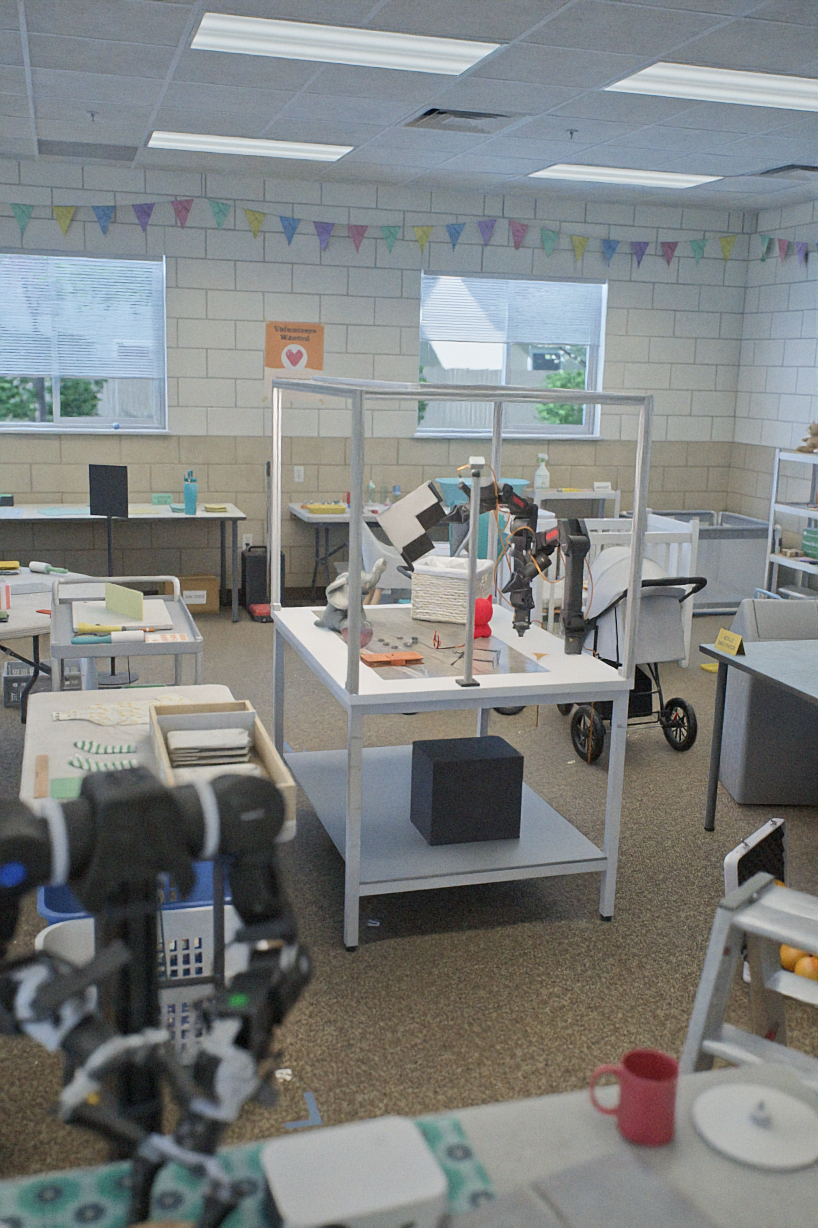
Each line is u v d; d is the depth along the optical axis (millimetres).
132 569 8559
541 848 3872
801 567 8243
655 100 5529
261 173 8035
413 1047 3130
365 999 3359
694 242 9186
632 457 9474
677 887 4149
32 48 4919
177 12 4351
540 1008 3339
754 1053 2200
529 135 6448
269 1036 1503
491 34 4519
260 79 5347
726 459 9713
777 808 4935
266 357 8506
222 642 7542
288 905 1602
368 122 6228
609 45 4618
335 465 8816
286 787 2680
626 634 3682
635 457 9482
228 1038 1400
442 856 3786
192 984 2761
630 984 3484
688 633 7205
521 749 5601
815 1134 1621
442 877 3663
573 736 5523
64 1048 1332
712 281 9347
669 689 6737
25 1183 1491
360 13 4294
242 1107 2857
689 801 4986
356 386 4490
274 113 6072
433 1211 1391
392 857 3767
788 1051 2210
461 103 5717
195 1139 1356
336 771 4543
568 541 3933
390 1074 3008
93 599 4462
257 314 8429
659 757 5543
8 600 4827
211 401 8466
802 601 4936
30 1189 1481
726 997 2298
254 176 8175
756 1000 2484
